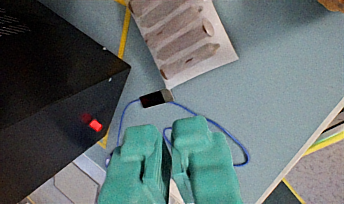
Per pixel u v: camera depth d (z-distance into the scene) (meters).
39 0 0.520
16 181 0.344
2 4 0.420
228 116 0.379
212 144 0.155
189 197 0.160
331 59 0.281
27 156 0.329
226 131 0.387
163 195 0.159
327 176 0.824
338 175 0.804
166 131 0.460
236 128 0.379
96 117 0.451
